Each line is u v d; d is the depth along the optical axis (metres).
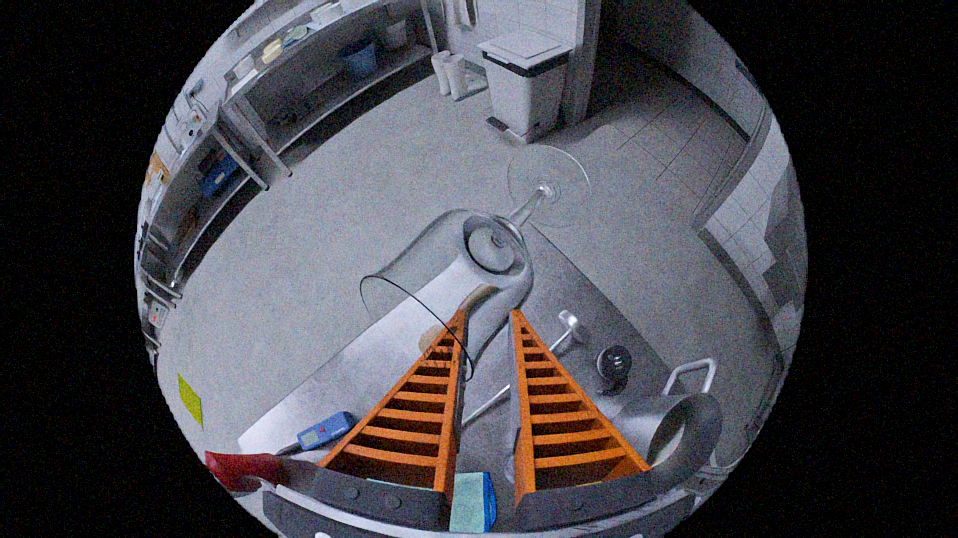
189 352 1.411
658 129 1.626
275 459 0.348
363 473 0.083
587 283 0.424
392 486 0.063
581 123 1.691
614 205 1.442
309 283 1.485
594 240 1.382
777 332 0.880
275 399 1.245
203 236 1.825
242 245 1.680
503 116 1.604
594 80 1.873
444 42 1.994
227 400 1.250
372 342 0.429
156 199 1.034
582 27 1.023
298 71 1.759
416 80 2.077
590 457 0.070
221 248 1.716
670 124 1.640
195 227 1.566
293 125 1.728
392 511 0.056
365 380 0.407
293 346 1.355
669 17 1.296
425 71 2.121
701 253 1.272
